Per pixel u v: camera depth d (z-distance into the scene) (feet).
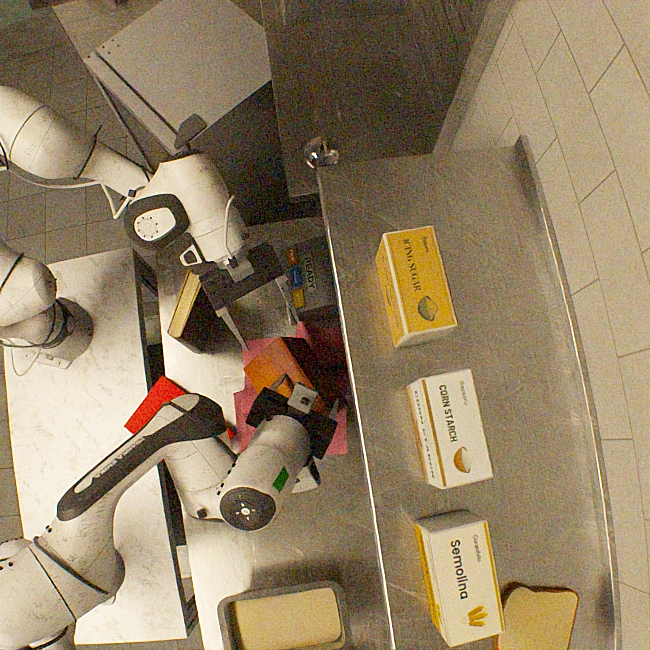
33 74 7.862
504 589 2.152
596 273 2.061
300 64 4.239
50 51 7.951
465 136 3.321
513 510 2.220
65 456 4.083
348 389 3.928
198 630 6.273
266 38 4.296
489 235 2.461
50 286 3.183
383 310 2.392
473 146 3.215
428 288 2.087
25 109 2.472
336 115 4.140
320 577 3.667
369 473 2.255
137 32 4.733
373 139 4.098
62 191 7.424
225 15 4.759
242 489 2.133
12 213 7.366
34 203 7.393
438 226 2.469
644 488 1.853
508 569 2.170
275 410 2.746
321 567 3.681
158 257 4.125
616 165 1.777
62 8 6.594
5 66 7.920
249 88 4.585
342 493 3.784
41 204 7.388
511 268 2.431
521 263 2.435
